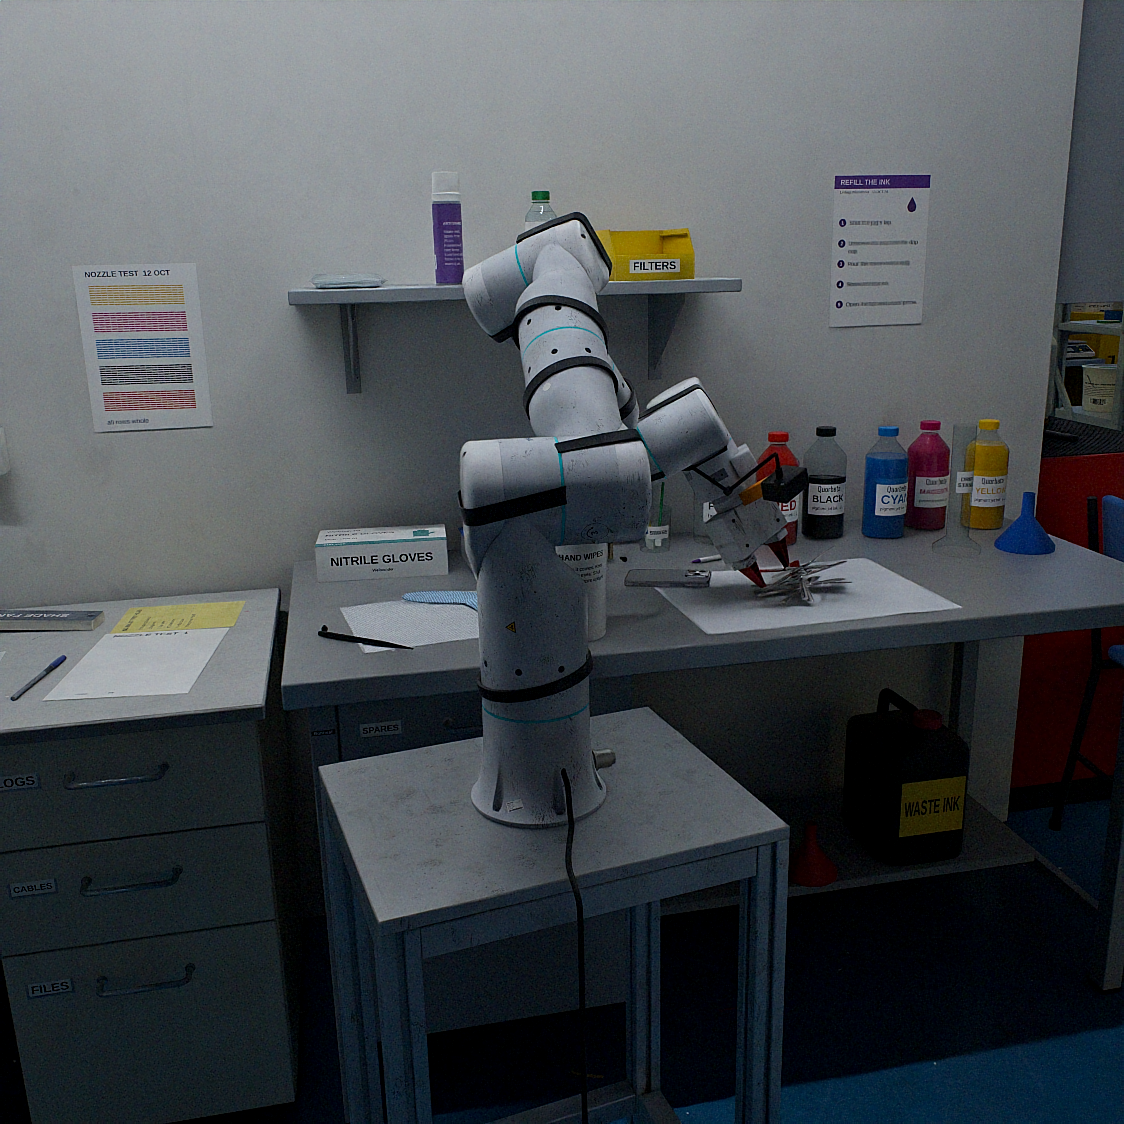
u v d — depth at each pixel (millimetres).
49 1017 1657
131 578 2099
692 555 2118
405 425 2134
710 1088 1851
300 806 2290
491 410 2162
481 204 2059
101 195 1921
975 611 1756
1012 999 2052
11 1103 1853
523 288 1419
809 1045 1945
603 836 1198
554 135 2055
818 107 2145
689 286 1958
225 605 2039
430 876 1128
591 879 1130
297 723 2243
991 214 2277
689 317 2198
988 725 2604
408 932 1065
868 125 2175
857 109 2162
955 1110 1792
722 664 1654
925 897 2380
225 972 1699
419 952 1075
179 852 1633
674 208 2136
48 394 1985
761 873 1212
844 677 2487
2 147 1870
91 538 2065
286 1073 1767
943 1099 1815
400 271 2059
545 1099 1835
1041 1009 2023
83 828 1593
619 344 2182
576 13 2008
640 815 1241
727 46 2079
